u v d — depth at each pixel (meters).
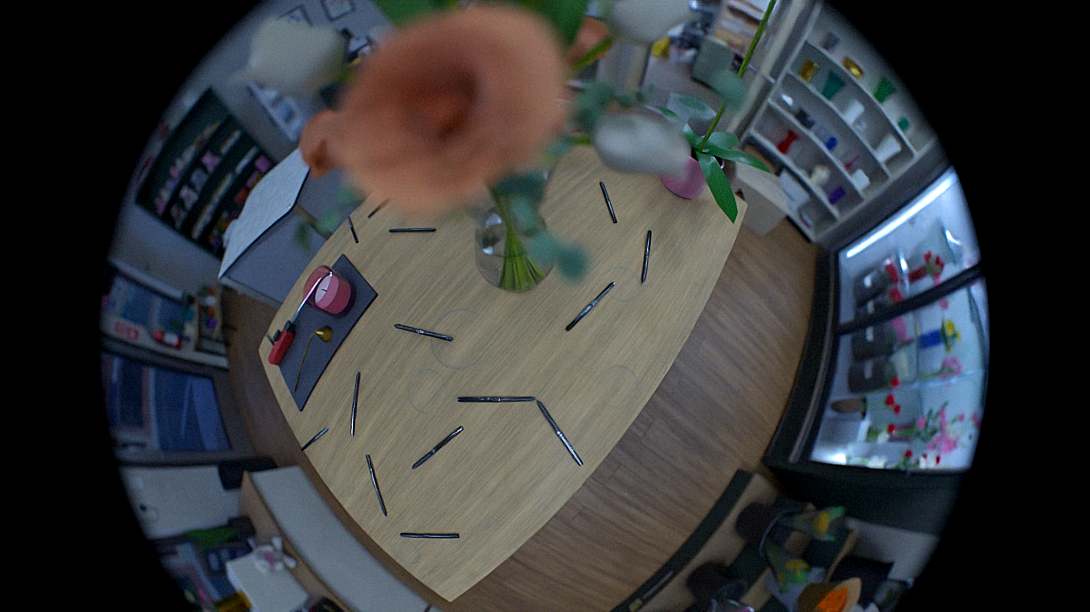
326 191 0.460
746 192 1.092
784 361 1.109
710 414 1.060
